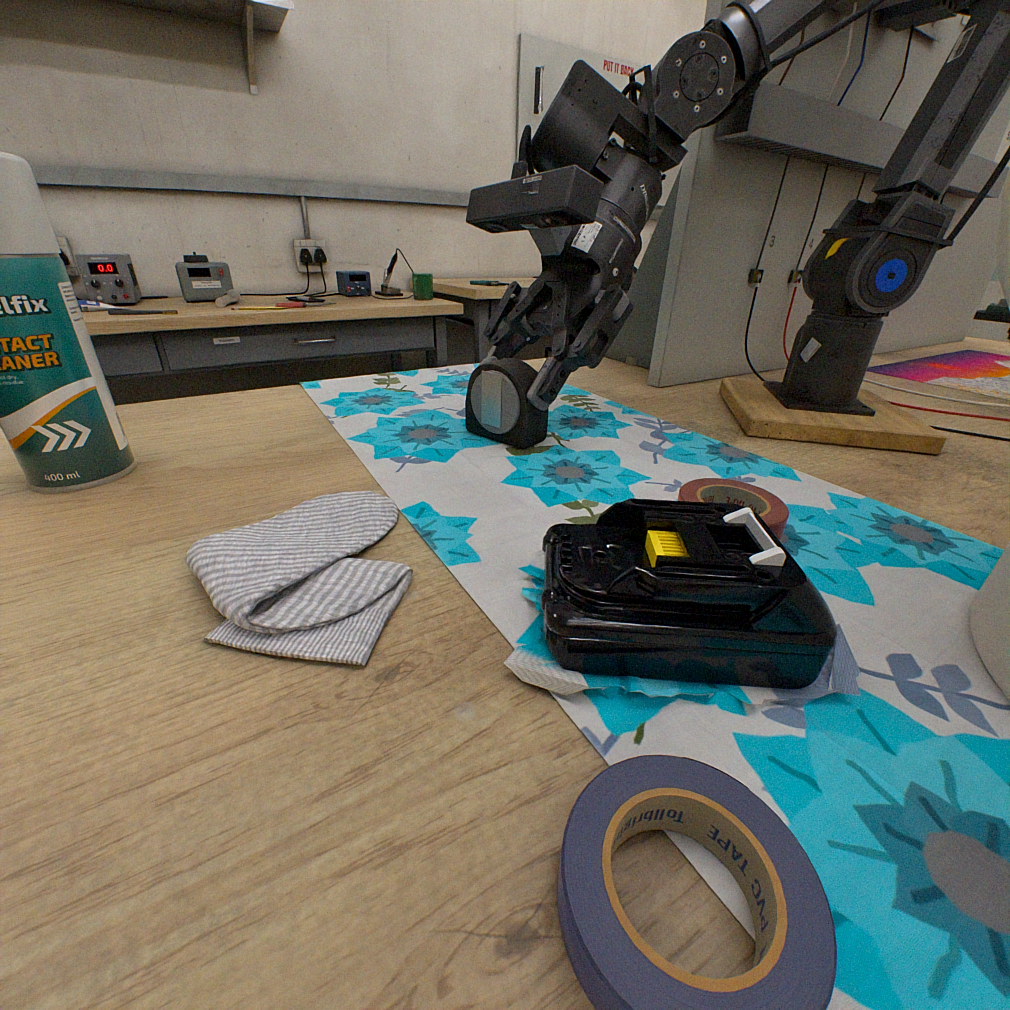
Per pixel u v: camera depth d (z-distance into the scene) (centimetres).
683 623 17.5
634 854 13.2
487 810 14.2
